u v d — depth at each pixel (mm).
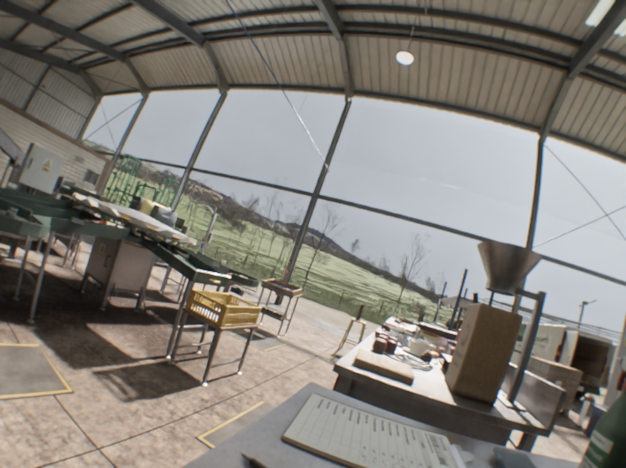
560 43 5039
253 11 7835
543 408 712
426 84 8562
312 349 4735
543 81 6429
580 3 3582
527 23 4988
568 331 6004
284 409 460
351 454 362
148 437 1247
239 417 1849
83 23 8687
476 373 869
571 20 4153
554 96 6449
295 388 2790
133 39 10318
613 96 5408
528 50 5795
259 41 9476
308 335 5824
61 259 3720
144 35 10002
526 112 7576
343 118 9696
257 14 7834
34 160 2542
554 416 639
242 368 2841
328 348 5203
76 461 833
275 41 9268
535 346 7532
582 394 5937
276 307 8312
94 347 1892
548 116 7048
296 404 496
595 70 5090
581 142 7176
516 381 888
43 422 919
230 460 277
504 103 7747
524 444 662
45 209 1996
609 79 5130
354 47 8434
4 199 1815
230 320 2326
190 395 1898
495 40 6114
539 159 7414
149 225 2730
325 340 5875
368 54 8491
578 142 7200
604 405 2843
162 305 3959
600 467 292
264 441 341
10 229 1261
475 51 6840
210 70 11638
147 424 1352
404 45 7678
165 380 1953
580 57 4773
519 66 6496
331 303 18383
